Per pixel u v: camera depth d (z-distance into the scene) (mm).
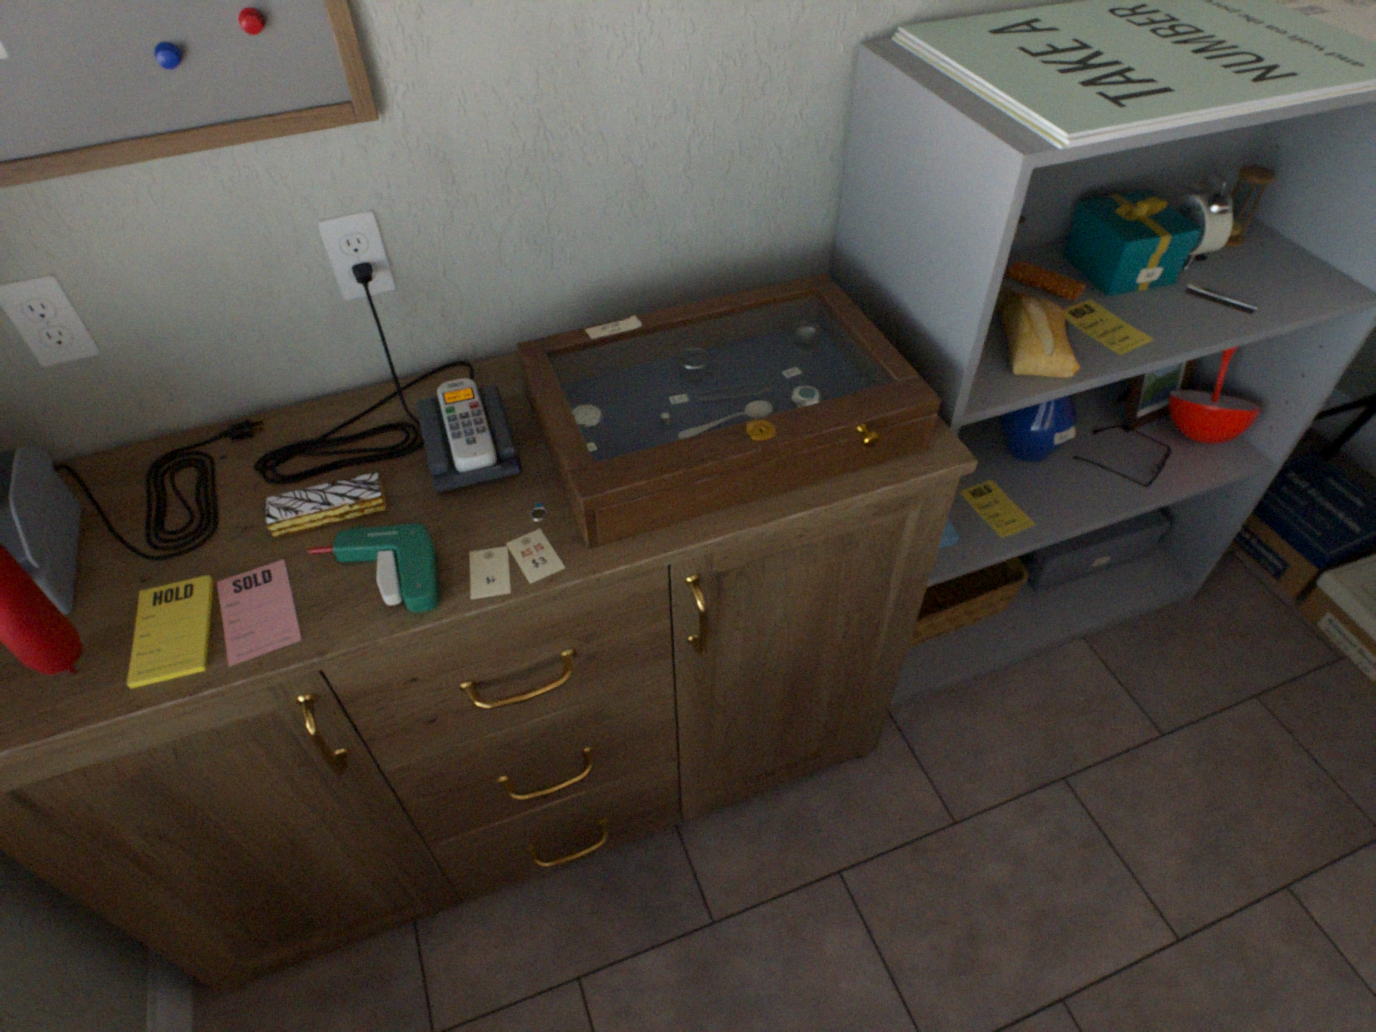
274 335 1142
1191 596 1965
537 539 1027
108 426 1144
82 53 850
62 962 1157
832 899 1566
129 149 917
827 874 1598
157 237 1005
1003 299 1368
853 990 1463
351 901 1349
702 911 1556
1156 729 1786
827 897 1569
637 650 1147
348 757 1079
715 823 1667
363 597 972
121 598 975
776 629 1242
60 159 899
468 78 1011
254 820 1102
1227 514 1800
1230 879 1575
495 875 1467
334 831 1192
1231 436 1625
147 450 1145
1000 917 1539
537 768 1267
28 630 817
